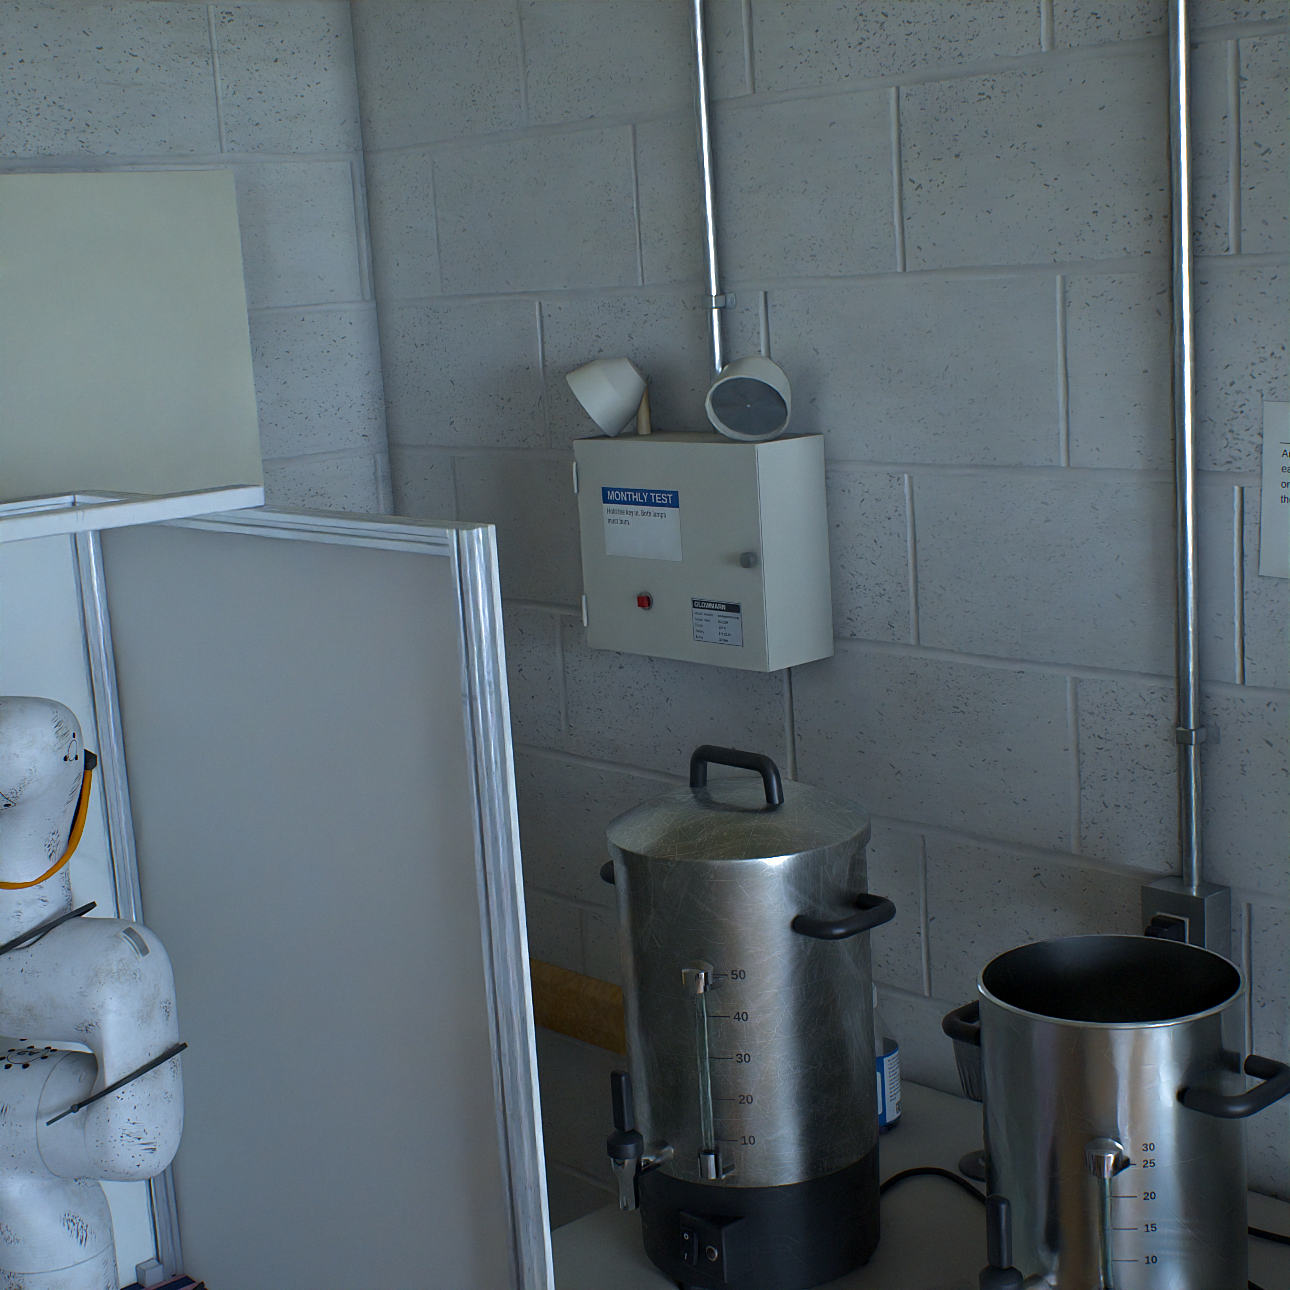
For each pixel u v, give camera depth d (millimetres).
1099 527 2026
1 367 2182
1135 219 1937
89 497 1781
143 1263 1939
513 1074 1440
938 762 2234
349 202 2810
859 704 2306
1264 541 1893
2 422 2189
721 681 2467
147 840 1854
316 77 2757
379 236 2821
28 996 1535
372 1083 1622
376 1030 1604
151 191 2281
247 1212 1828
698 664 2492
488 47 2584
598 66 2442
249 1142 1802
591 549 2435
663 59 2360
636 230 2442
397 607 1480
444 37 2645
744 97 2278
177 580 1727
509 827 1416
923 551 2199
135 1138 1540
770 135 2259
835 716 2337
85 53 2532
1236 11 1824
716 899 1763
